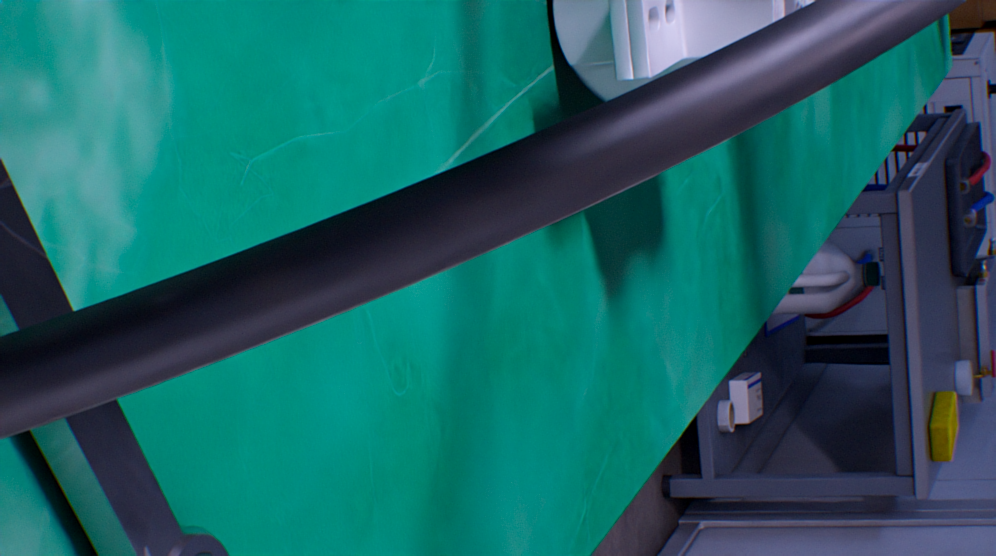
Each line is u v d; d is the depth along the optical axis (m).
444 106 0.219
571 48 0.254
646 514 3.178
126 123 0.154
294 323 0.083
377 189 0.201
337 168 0.192
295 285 0.082
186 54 0.164
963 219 3.622
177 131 0.162
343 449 0.191
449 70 0.221
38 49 0.142
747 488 3.225
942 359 3.341
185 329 0.081
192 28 0.165
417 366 0.209
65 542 0.144
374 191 0.200
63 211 0.145
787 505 3.371
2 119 0.138
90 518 0.143
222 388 0.168
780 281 0.387
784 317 3.800
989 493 3.347
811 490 3.194
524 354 0.242
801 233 0.409
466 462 0.222
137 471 0.145
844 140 0.463
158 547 0.148
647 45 0.234
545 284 0.250
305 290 0.082
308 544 0.183
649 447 0.293
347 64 0.195
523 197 0.086
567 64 0.262
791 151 0.402
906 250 3.060
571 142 0.087
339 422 0.190
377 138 0.201
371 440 0.197
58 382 0.079
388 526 0.200
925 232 3.186
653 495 3.221
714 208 0.337
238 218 0.172
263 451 0.175
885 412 3.883
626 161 0.088
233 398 0.170
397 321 0.205
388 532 0.200
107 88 0.152
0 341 0.080
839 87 0.459
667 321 0.305
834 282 3.229
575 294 0.262
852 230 4.224
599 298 0.272
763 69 0.091
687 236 0.319
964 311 3.560
